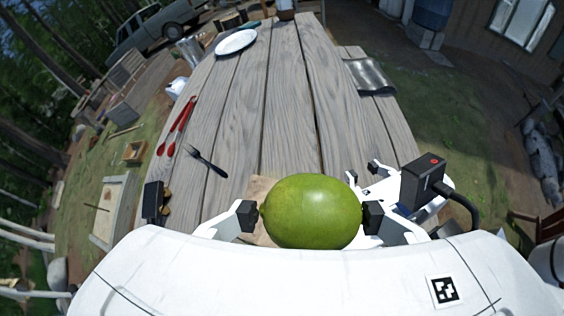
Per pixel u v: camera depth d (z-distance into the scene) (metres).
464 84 1.071
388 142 0.634
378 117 0.699
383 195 0.172
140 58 3.476
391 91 0.734
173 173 0.437
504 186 0.570
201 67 0.717
